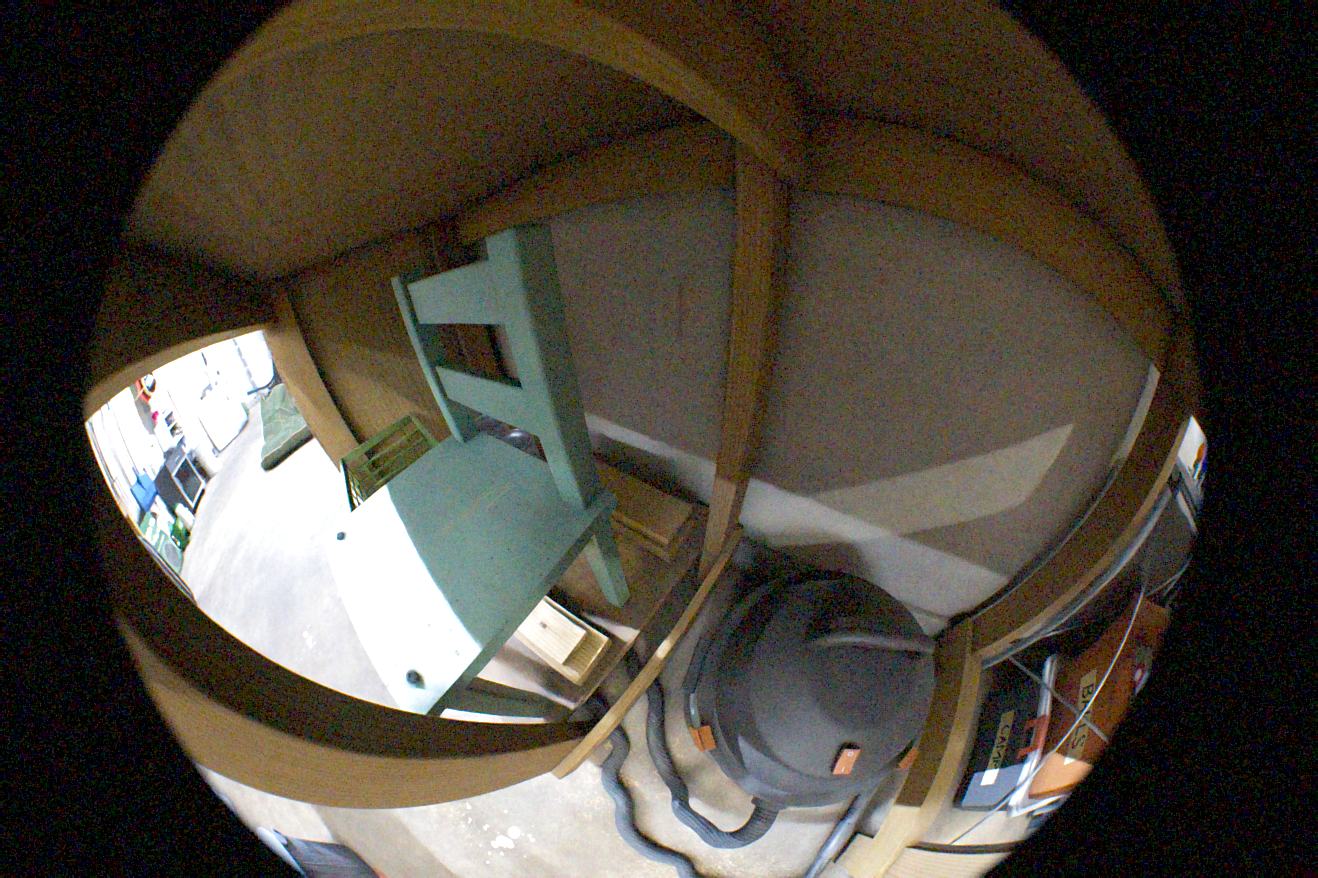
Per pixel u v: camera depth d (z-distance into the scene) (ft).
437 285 0.679
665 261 1.337
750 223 0.719
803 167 0.603
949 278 0.632
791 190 0.754
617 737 1.230
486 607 0.634
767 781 0.460
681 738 1.262
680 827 0.711
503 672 1.163
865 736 0.401
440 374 1.001
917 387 0.918
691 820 0.623
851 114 0.432
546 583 0.725
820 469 1.435
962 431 0.840
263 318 0.752
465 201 1.470
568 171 1.139
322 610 1.659
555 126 0.689
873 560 1.469
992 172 0.239
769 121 0.332
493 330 2.765
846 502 1.422
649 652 1.790
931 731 0.613
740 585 2.165
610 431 2.434
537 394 0.659
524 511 0.903
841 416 1.219
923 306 0.757
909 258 0.703
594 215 1.391
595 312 1.809
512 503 0.932
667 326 1.556
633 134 0.865
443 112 0.378
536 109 0.531
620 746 1.179
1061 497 0.471
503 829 0.583
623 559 1.758
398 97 0.225
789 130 0.430
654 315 1.564
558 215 1.518
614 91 0.493
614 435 2.430
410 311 0.839
